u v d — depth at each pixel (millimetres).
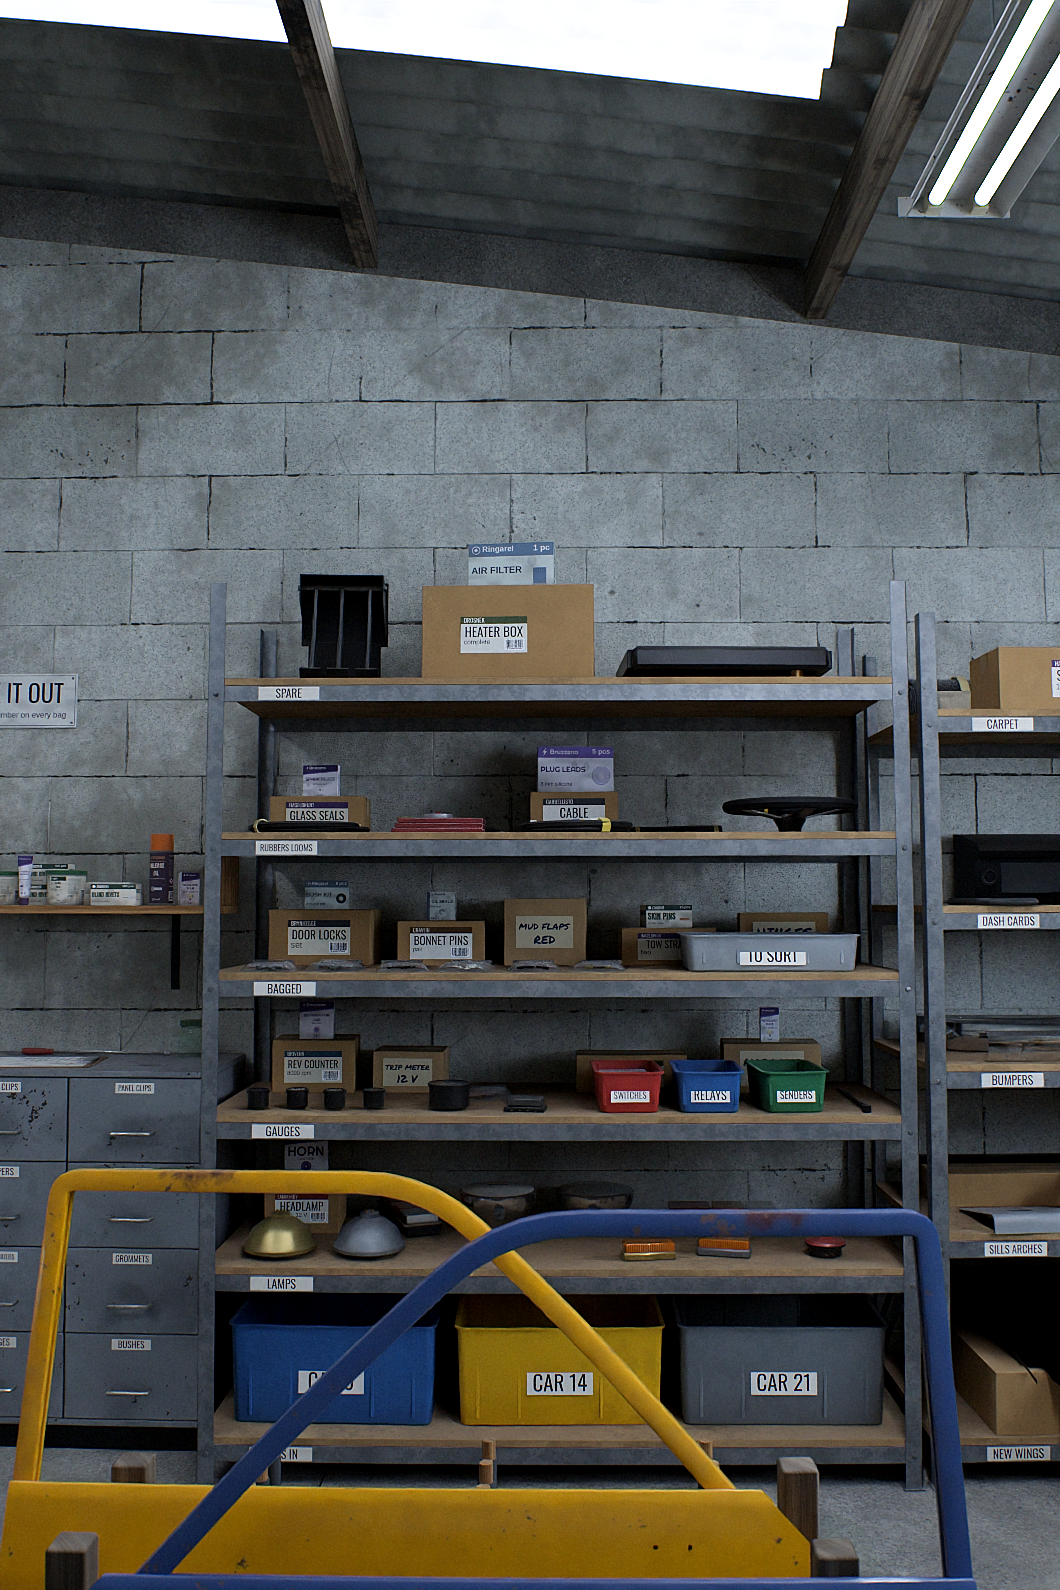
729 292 3953
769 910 3795
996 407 3915
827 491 3898
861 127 3247
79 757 3858
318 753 3850
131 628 3888
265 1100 3235
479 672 3369
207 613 3889
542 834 3210
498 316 3955
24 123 3725
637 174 3571
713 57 3081
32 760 3859
